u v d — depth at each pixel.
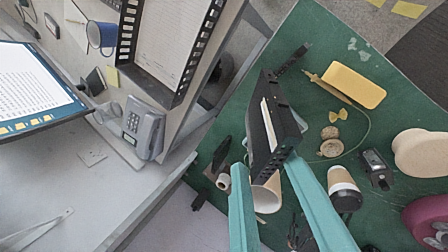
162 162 0.680
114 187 0.535
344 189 0.268
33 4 0.616
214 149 0.492
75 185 0.465
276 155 0.102
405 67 0.681
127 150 0.638
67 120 0.459
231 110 0.406
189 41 0.372
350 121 0.297
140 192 0.575
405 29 0.626
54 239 0.348
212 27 0.328
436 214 0.256
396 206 0.322
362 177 0.332
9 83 0.410
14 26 0.751
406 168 0.234
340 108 0.296
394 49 0.673
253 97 0.176
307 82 0.303
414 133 0.237
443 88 0.649
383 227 0.359
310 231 0.338
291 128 0.093
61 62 0.722
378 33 0.679
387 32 0.660
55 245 0.342
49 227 0.356
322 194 0.073
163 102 0.442
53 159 0.472
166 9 0.358
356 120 0.291
